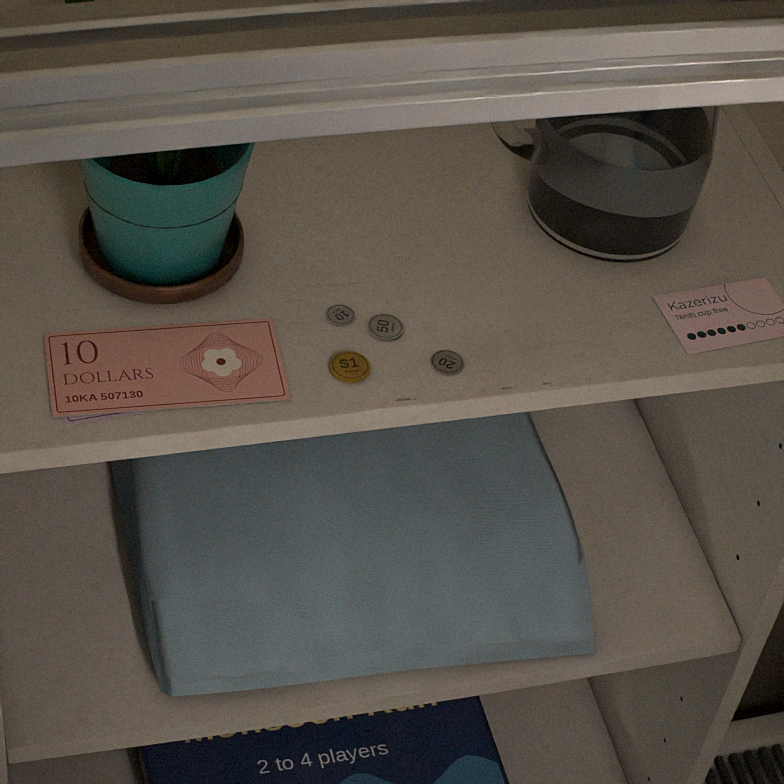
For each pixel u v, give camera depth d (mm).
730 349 1211
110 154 483
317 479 1416
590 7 515
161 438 1108
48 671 1363
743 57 527
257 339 1165
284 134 494
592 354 1193
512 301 1218
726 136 1367
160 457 1435
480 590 1402
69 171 1257
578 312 1218
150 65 466
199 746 1646
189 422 1115
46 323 1157
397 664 1373
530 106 510
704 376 1198
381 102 496
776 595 1414
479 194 1288
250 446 1436
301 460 1427
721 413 1456
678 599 1478
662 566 1500
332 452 1435
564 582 1425
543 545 1431
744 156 1353
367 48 481
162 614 1363
